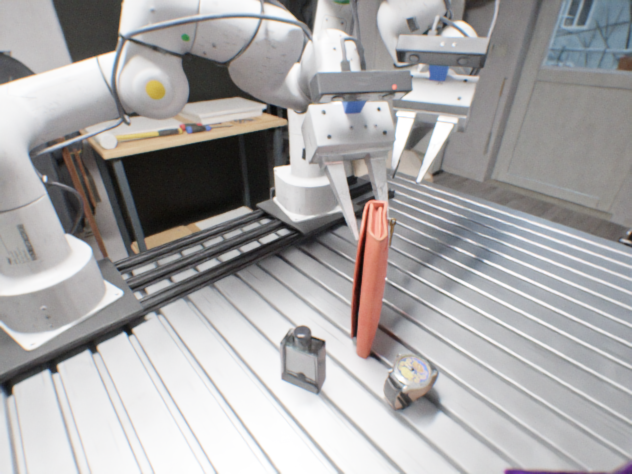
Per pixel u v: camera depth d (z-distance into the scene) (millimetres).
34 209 411
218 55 414
